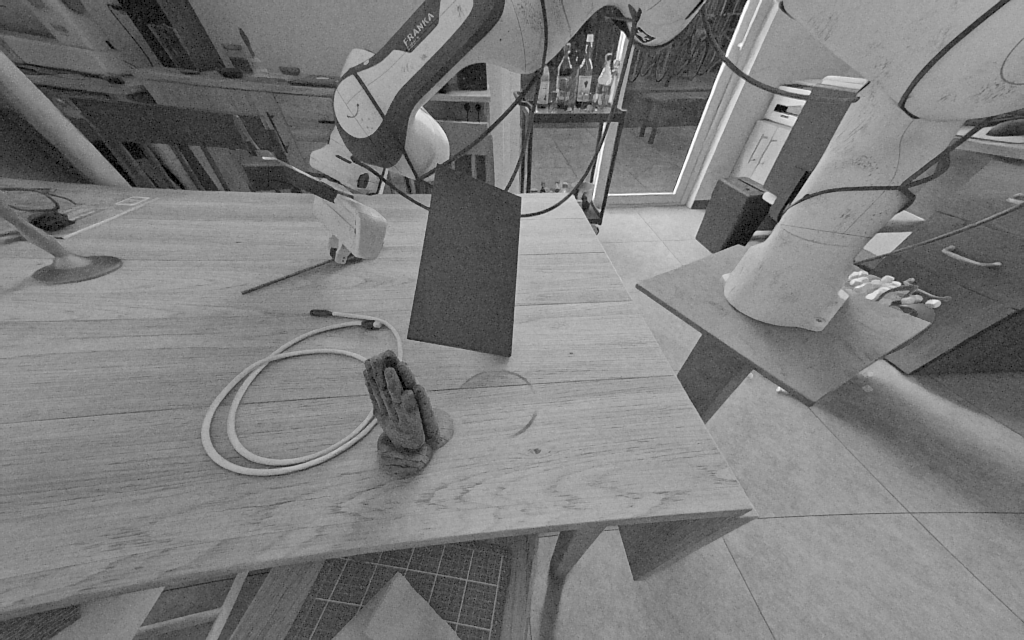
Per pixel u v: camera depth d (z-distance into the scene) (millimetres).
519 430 369
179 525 300
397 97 389
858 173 429
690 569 913
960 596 917
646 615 842
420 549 537
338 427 368
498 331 440
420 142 452
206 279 565
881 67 366
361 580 508
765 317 563
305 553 284
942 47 327
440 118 2111
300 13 1770
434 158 495
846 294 615
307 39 1833
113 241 638
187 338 464
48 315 490
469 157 2223
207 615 679
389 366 260
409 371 262
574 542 579
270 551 285
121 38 1824
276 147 892
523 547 543
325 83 1680
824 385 470
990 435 1254
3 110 2018
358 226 512
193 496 317
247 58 1874
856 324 568
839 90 1325
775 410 1295
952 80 324
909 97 360
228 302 523
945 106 336
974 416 1308
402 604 486
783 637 830
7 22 1802
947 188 1640
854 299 619
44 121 1154
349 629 470
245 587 876
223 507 310
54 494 322
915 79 345
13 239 625
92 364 429
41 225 630
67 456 346
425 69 380
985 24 308
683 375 780
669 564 514
